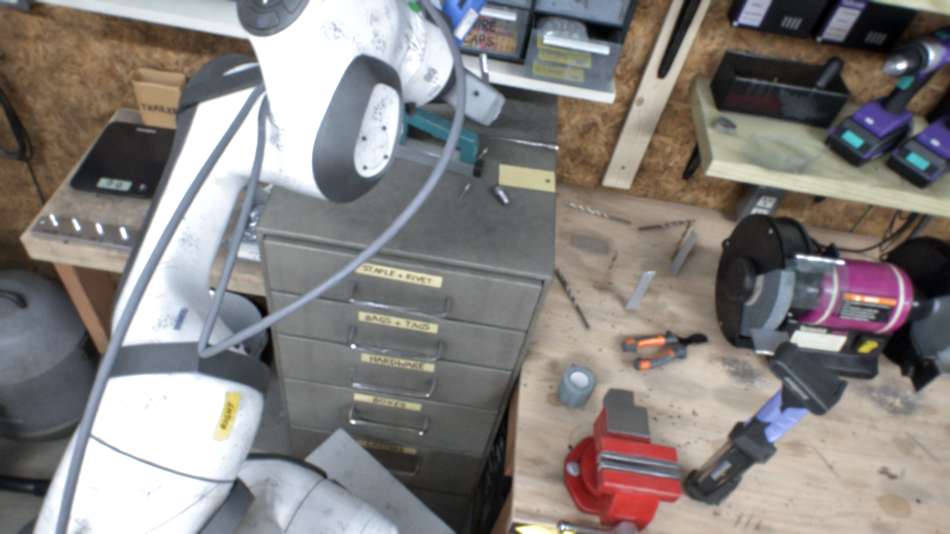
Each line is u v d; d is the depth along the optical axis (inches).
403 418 52.33
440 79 22.54
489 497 59.06
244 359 18.15
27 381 63.49
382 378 48.09
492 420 51.13
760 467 44.84
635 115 53.96
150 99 55.63
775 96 49.06
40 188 68.68
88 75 57.35
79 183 52.03
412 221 39.94
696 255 57.33
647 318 51.98
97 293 57.30
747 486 43.80
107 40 54.52
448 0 23.58
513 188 43.12
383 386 46.33
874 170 46.56
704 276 55.82
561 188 60.60
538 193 43.14
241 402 17.83
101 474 16.16
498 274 38.83
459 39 24.05
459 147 45.07
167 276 19.44
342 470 48.26
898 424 48.70
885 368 52.00
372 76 18.80
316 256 38.57
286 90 18.22
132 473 16.20
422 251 38.49
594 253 55.80
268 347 84.56
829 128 49.28
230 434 17.54
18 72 57.86
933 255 47.12
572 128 56.42
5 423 68.58
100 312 58.35
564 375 45.09
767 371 50.21
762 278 46.46
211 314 17.07
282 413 79.00
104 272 57.89
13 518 67.63
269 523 28.11
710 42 49.41
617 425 40.33
